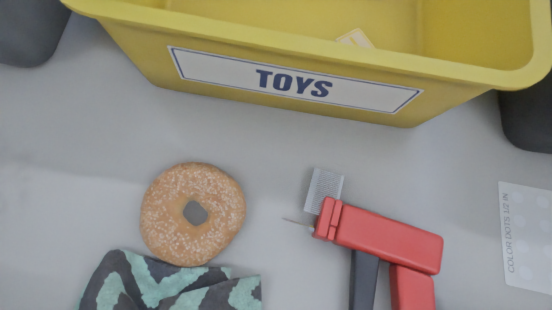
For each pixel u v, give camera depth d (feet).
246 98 1.061
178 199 0.921
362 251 0.940
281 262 0.966
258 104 1.096
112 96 1.073
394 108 0.981
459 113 1.196
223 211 0.916
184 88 1.055
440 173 1.112
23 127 1.011
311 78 0.867
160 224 0.877
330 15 1.258
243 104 1.115
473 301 0.991
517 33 0.820
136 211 0.968
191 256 0.875
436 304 0.977
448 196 1.089
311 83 0.894
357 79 0.841
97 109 1.054
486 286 1.009
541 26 0.790
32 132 1.009
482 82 0.723
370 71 0.798
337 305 0.946
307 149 1.088
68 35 1.126
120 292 0.813
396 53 0.723
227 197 0.925
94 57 1.110
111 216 0.957
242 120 1.096
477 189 1.108
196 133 1.064
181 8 1.194
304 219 1.013
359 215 0.954
